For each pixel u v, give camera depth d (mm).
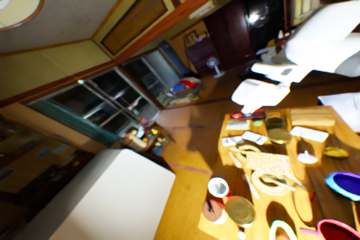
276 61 281
